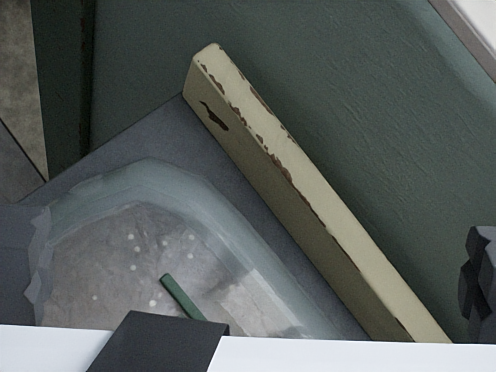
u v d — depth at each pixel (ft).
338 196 1.340
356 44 1.125
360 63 1.146
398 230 1.354
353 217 1.334
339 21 1.124
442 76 1.011
